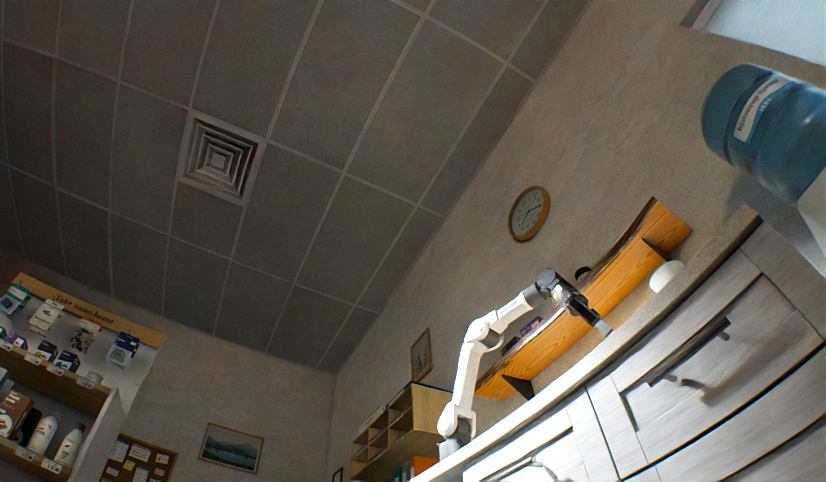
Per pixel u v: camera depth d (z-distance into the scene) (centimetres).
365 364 337.4
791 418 25.5
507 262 191.5
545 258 163.8
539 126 208.9
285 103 233.0
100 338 135.9
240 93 227.2
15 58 188.0
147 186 264.2
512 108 240.0
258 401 345.9
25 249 296.9
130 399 125.8
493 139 253.6
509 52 217.2
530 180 198.7
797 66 72.8
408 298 301.7
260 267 317.3
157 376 307.8
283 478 299.1
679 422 37.5
